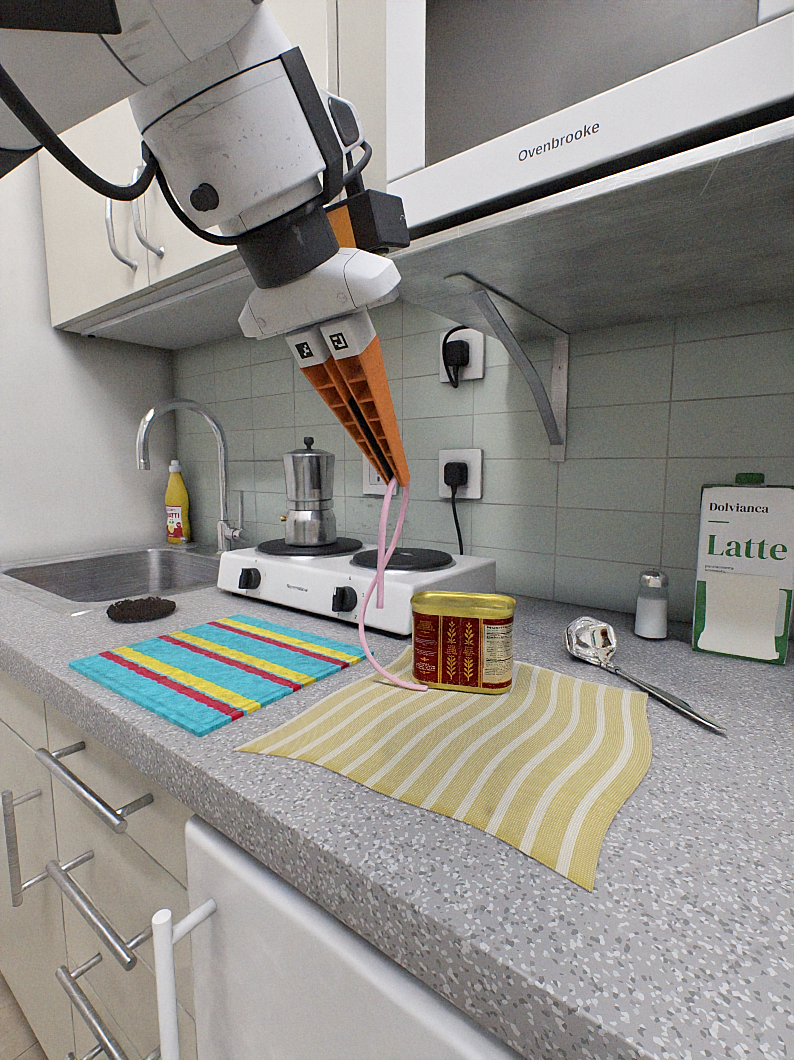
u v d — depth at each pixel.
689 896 0.259
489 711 0.450
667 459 0.696
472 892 0.261
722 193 0.363
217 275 0.852
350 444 1.044
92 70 0.170
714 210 0.388
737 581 0.565
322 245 0.289
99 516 1.299
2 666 0.643
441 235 0.447
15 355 1.137
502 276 0.524
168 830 0.496
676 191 0.361
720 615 0.577
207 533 1.393
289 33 0.647
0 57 0.157
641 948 0.231
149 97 0.232
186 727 0.420
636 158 0.366
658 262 0.488
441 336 0.880
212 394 1.318
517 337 0.777
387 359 0.967
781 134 0.303
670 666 0.551
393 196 0.348
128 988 0.597
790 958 0.226
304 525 0.845
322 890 0.297
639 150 0.357
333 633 0.661
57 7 0.149
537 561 0.823
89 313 1.069
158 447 1.407
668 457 0.695
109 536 1.322
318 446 1.101
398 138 0.473
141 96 0.234
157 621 0.713
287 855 0.314
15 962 0.906
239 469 1.279
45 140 0.123
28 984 0.867
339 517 1.083
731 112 0.323
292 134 0.247
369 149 0.311
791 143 0.307
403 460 0.398
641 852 0.288
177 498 1.362
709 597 0.581
